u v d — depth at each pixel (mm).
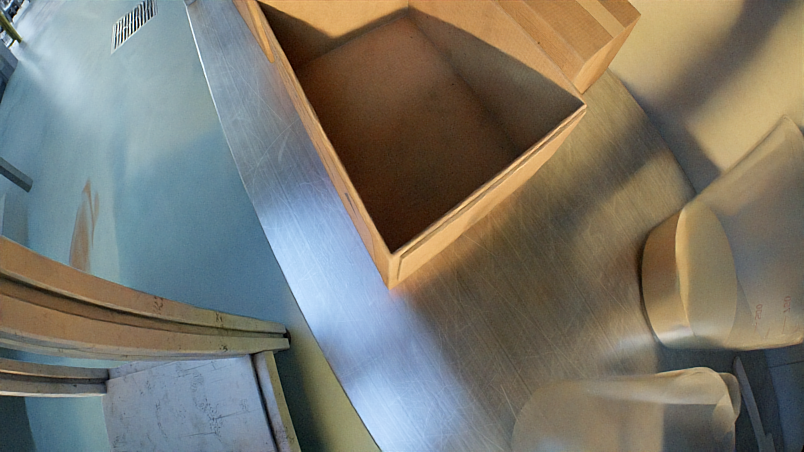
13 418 329
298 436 438
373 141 368
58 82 798
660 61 351
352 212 273
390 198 342
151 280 525
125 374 335
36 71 878
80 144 661
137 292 163
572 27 277
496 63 328
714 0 211
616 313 294
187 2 503
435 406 271
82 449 365
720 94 264
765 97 185
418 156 360
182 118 667
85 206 585
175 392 325
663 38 326
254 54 434
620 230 330
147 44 795
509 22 277
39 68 882
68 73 808
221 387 333
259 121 388
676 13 283
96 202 589
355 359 288
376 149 364
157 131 657
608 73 428
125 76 748
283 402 361
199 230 565
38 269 81
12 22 1430
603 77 423
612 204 343
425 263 322
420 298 309
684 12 269
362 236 292
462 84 399
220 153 627
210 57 439
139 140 651
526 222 336
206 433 309
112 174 617
